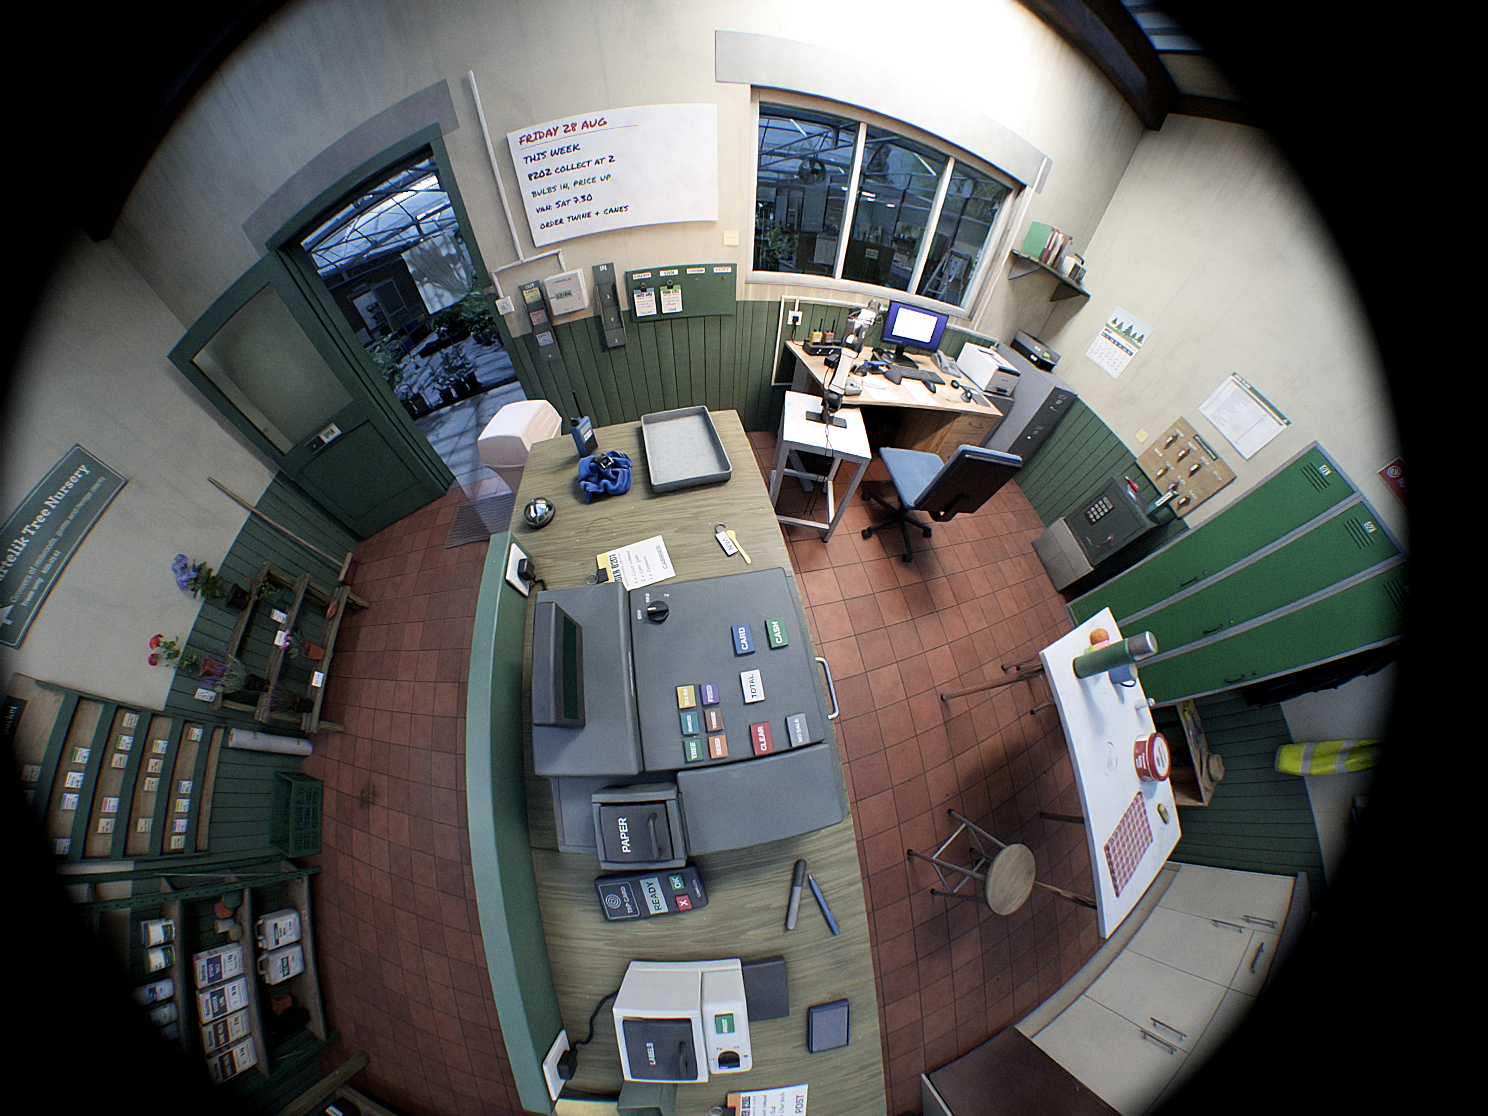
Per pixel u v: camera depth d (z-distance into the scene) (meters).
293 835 0.571
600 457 0.751
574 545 0.697
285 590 1.022
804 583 1.631
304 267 0.517
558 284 1.088
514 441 1.324
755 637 0.437
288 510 1.211
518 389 2.908
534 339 1.385
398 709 1.265
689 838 0.296
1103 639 0.575
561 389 1.711
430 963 0.522
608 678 0.382
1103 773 0.399
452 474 2.197
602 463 0.754
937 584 1.580
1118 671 0.513
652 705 0.394
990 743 1.082
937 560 1.661
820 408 1.342
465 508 2.013
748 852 0.382
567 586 0.645
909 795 1.036
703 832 0.300
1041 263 0.755
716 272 1.228
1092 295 0.772
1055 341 1.213
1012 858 0.504
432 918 0.676
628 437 0.881
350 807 0.898
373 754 1.101
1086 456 1.256
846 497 1.403
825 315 1.477
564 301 1.171
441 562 1.785
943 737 1.151
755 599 0.466
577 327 1.393
